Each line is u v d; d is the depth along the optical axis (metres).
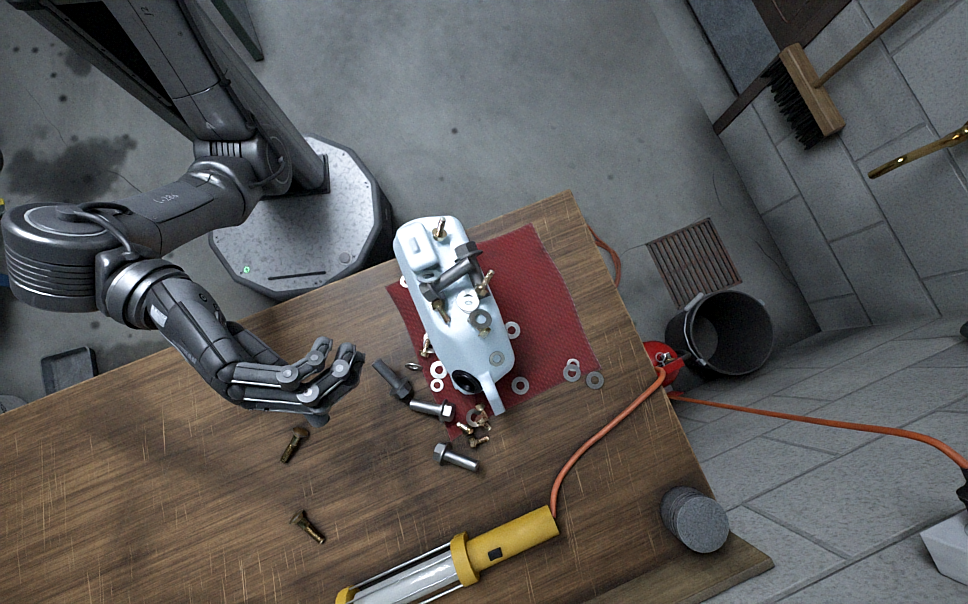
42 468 0.558
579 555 0.557
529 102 1.612
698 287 1.522
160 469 0.561
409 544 0.555
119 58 0.710
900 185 1.081
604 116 1.611
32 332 1.447
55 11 0.613
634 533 0.563
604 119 1.609
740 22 1.493
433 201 1.547
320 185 1.254
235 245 1.243
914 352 0.953
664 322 1.500
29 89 1.576
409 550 0.554
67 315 1.458
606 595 0.543
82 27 0.646
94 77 1.588
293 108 1.588
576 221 0.624
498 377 0.507
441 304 0.432
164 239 0.396
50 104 1.569
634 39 1.661
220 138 0.536
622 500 0.568
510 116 1.602
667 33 1.668
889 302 1.230
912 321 1.182
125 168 1.539
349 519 0.557
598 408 0.585
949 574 0.384
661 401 0.589
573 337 0.598
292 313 0.595
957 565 0.373
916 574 0.405
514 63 1.635
